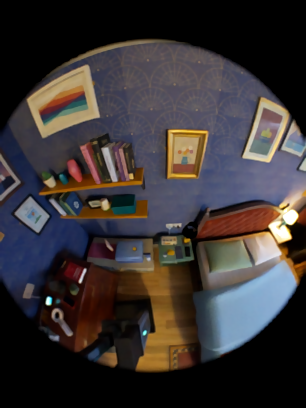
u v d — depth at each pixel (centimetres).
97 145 44.2
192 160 67.1
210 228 117.6
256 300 64.2
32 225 65.7
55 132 48.5
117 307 103.8
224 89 33.1
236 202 98.4
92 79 31.2
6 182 42.4
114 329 52.8
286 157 52.5
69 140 55.1
